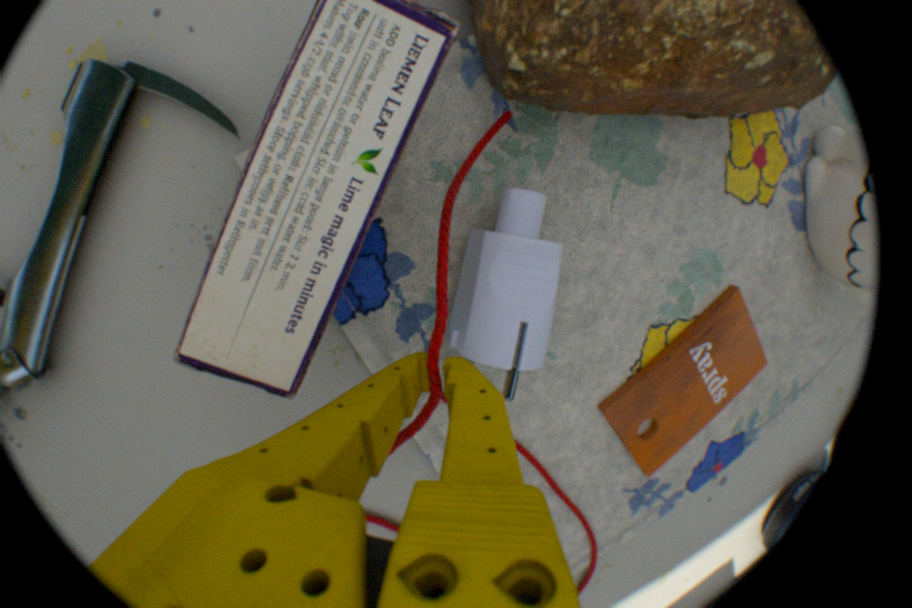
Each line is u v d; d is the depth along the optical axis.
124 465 0.152
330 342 0.159
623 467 0.197
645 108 0.124
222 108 0.137
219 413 0.156
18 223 0.129
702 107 0.128
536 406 0.179
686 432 0.195
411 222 0.154
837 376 0.232
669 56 0.102
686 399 0.190
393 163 0.078
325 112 0.074
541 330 0.132
